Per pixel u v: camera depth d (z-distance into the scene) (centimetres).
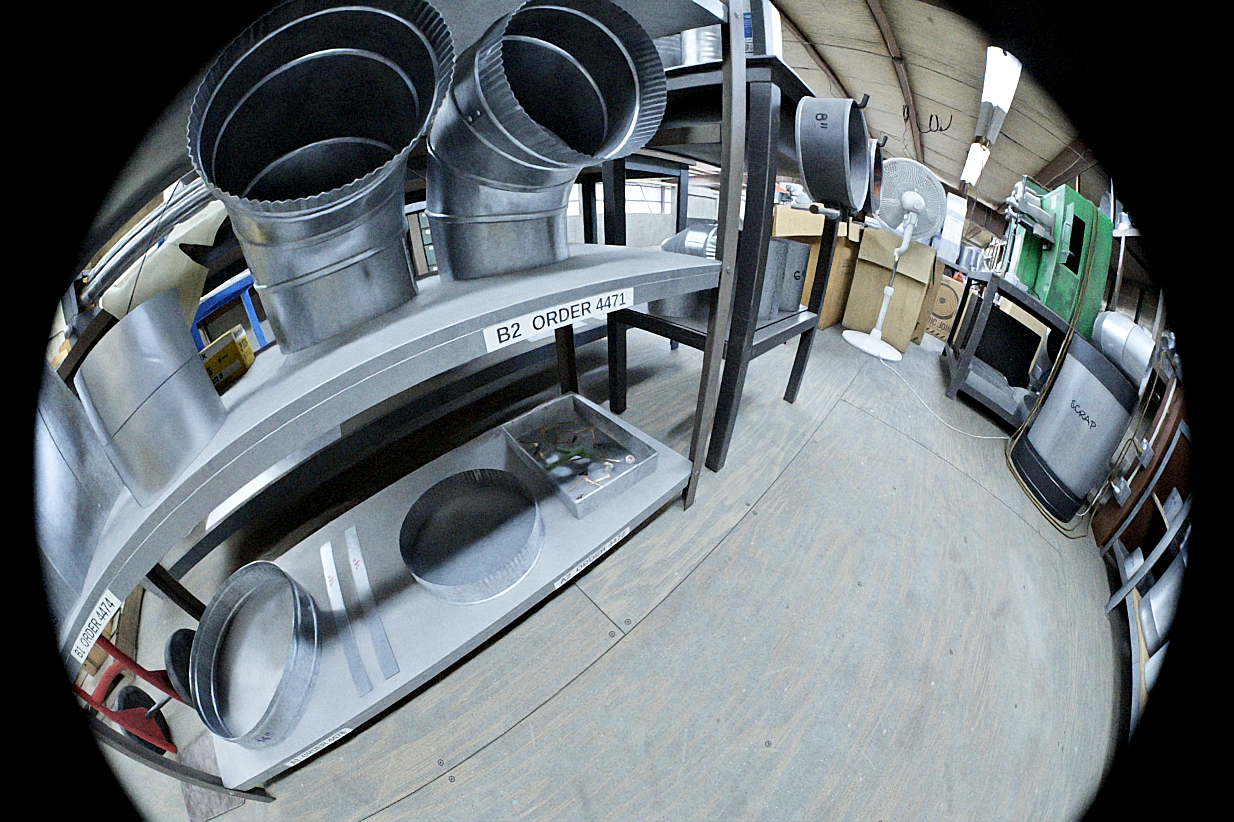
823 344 156.2
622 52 17.9
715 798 34.6
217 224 19.4
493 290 29.3
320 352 22.5
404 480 67.8
